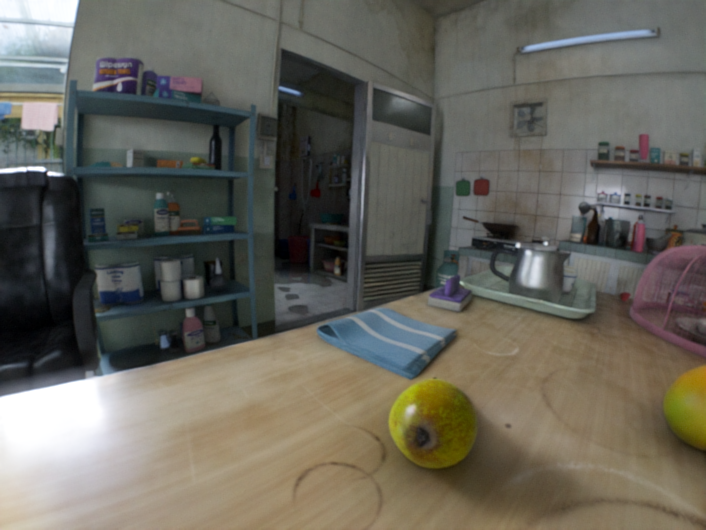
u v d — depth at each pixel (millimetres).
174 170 1144
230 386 245
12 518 79
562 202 2118
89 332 647
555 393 239
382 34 2194
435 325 415
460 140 2744
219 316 1769
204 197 1564
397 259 2703
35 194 700
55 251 759
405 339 351
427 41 2626
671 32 1172
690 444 131
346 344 334
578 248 1651
